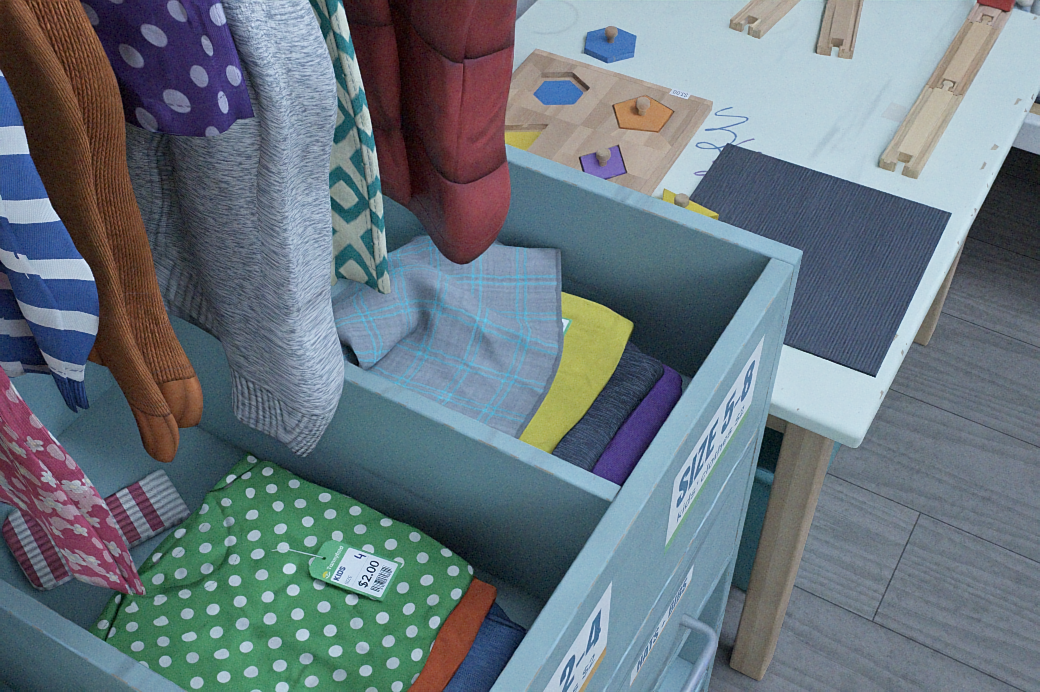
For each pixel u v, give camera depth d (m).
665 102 1.306
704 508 0.945
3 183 0.394
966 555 1.525
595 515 0.779
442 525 0.894
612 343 0.954
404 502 0.901
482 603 0.844
